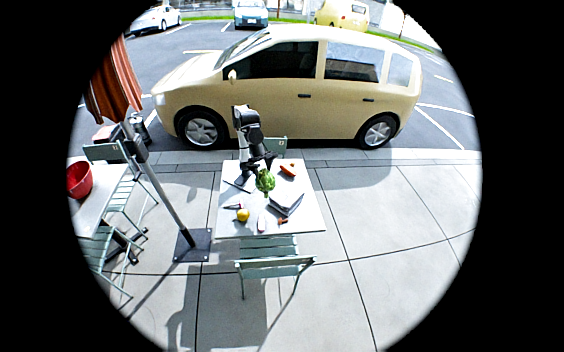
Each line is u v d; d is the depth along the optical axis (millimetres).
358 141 2671
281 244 1193
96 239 1073
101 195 1009
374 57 3155
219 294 1327
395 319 1231
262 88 1984
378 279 1467
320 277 1470
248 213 948
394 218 1931
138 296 1230
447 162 2788
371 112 2302
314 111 2221
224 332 1149
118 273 1325
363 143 2687
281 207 996
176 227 1690
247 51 1834
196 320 1184
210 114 2144
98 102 535
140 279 1324
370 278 1473
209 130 2304
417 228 1849
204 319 1194
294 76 3501
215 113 2207
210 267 1466
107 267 1334
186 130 2273
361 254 1628
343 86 2061
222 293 1334
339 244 1690
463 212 2030
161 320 1142
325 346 1117
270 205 1057
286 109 2170
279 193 1051
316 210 1062
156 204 1848
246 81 1945
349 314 1273
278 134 2436
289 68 3381
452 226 1875
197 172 2219
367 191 2191
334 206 2001
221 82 1924
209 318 1203
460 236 1773
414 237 1769
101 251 1024
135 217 1715
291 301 1330
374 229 1822
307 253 1613
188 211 1825
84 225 851
